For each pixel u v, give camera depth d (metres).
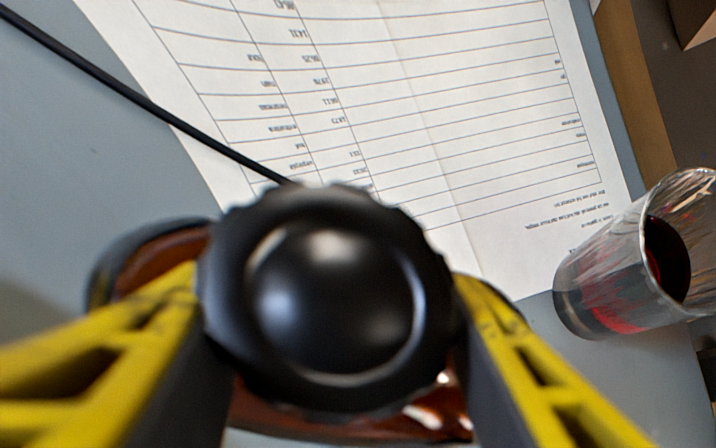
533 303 0.294
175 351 0.056
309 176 0.248
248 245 0.062
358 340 0.066
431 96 0.266
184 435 0.053
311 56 0.246
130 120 0.227
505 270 0.286
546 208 0.293
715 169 1.240
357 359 0.067
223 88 0.235
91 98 0.224
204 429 0.060
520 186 0.286
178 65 0.231
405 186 0.264
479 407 0.073
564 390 0.061
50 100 0.221
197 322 0.063
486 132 0.278
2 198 0.218
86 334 0.055
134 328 0.059
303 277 0.063
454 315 0.072
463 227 0.277
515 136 0.283
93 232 0.223
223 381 0.070
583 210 0.301
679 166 1.203
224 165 0.236
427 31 0.263
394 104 0.260
